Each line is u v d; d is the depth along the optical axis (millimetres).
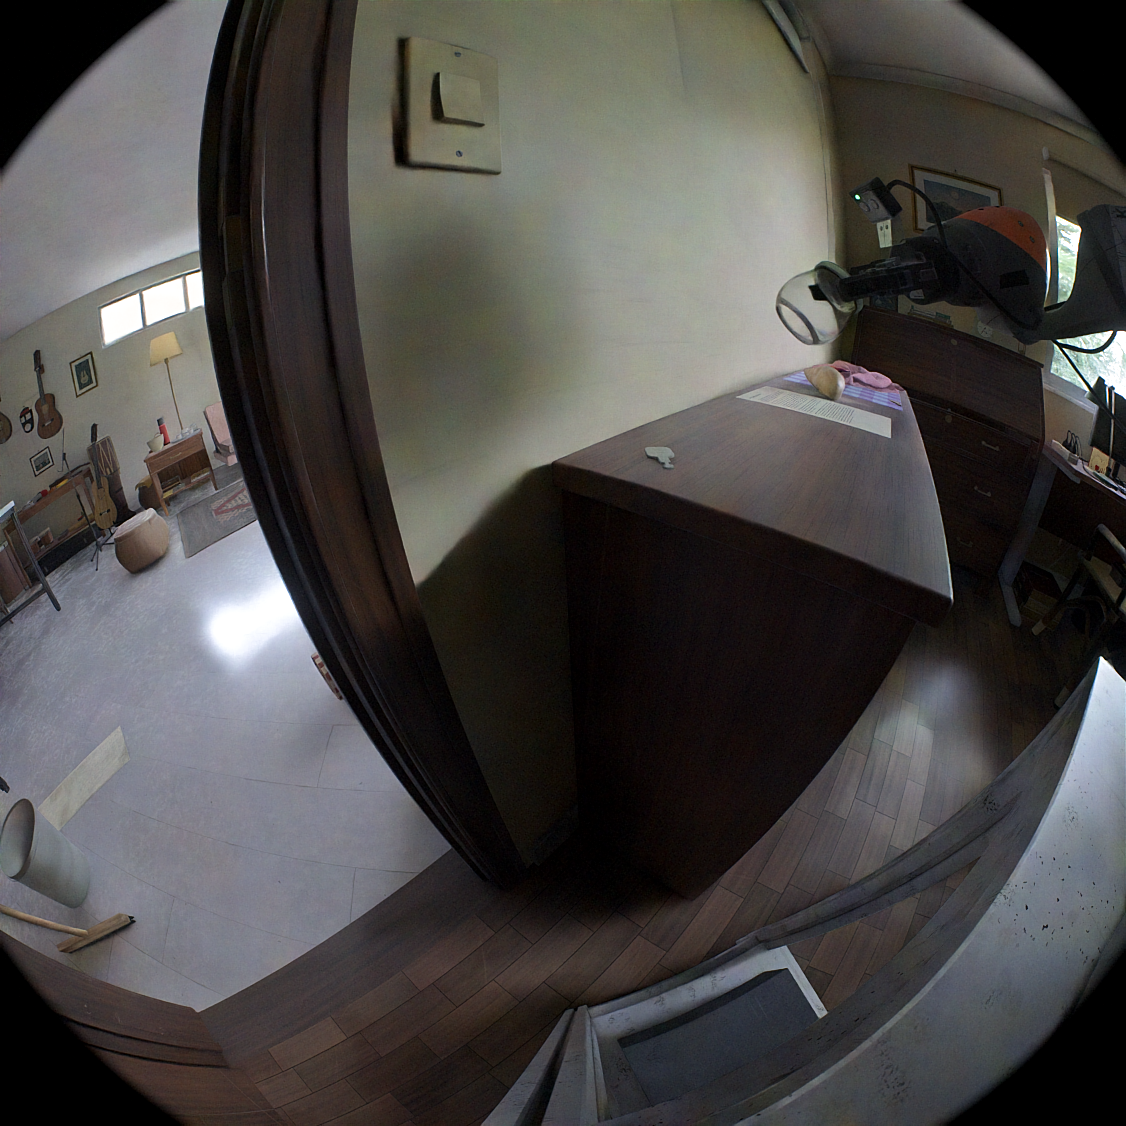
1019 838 62
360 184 156
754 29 301
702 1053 242
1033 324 187
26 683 840
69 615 1373
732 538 263
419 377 248
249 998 332
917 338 1187
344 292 174
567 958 542
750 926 551
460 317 251
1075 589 1054
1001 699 829
